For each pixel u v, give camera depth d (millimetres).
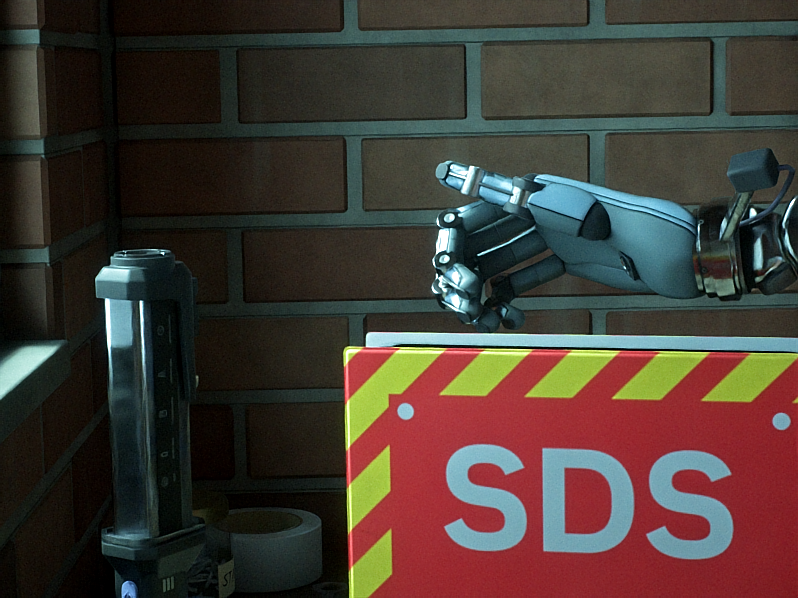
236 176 1656
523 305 1676
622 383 882
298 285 1670
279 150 1653
